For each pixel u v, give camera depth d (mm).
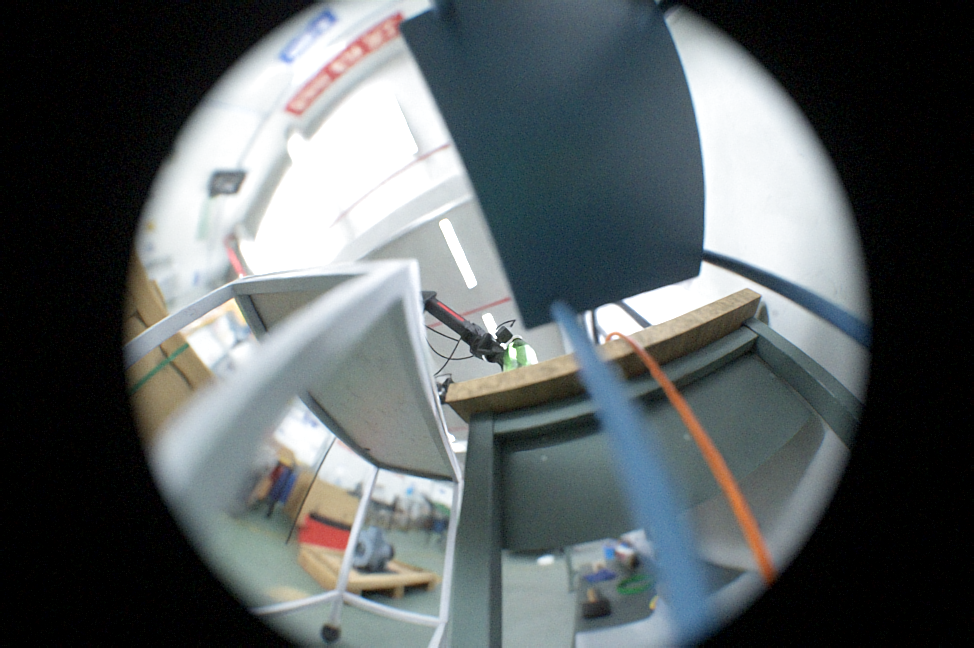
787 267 113
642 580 283
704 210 129
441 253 2842
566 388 300
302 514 871
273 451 940
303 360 62
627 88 73
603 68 65
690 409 210
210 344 1957
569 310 173
